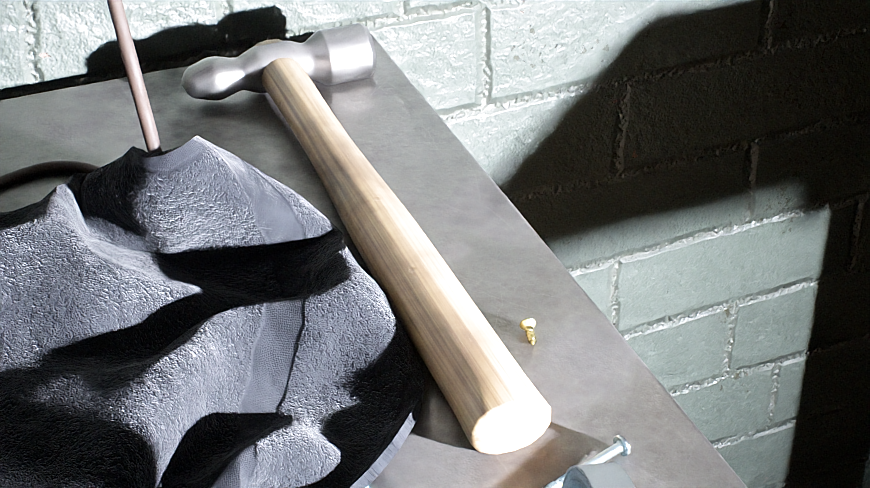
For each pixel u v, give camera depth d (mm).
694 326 1087
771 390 1165
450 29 860
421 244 588
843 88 1014
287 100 702
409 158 691
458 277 606
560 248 990
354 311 546
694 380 1121
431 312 548
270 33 814
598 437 519
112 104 743
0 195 667
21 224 543
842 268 1118
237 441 506
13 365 502
